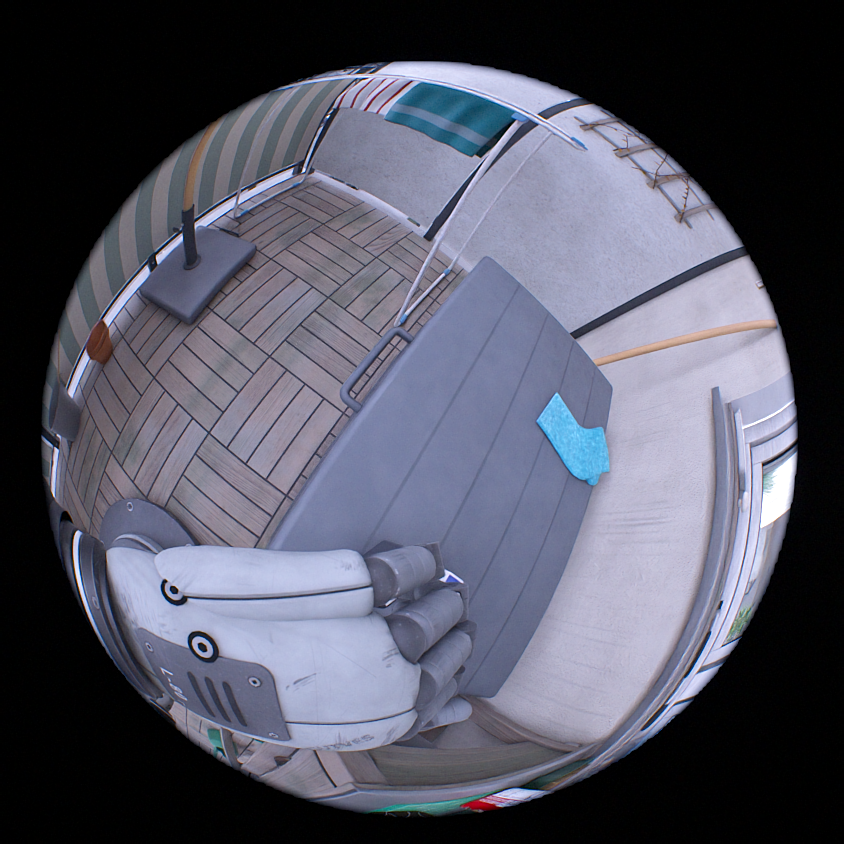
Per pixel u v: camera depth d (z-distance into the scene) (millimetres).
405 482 394
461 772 150
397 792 71
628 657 326
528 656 529
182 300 693
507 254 1104
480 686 375
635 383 774
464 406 454
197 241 723
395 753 183
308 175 1045
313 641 57
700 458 439
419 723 68
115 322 581
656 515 490
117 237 217
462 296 500
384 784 93
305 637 57
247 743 361
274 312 889
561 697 371
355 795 51
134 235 350
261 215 912
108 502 523
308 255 974
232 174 612
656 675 227
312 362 918
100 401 546
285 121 468
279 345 884
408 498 392
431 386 437
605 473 710
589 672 373
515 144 609
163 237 566
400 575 82
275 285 903
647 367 750
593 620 466
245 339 835
